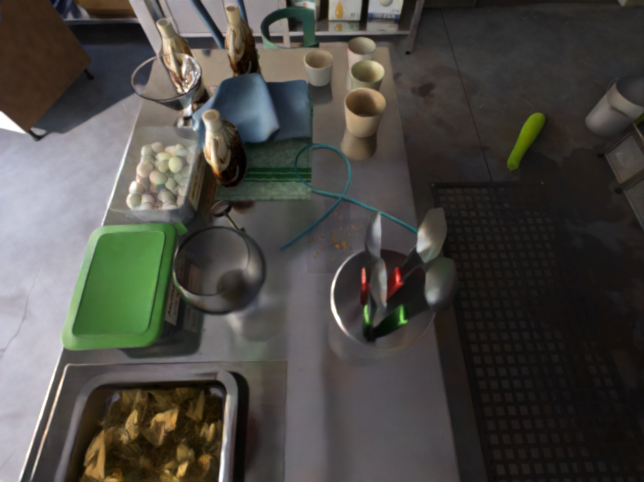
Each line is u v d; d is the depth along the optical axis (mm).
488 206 1545
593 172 1636
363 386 428
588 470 1087
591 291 1361
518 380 1209
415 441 401
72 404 413
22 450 1108
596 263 1417
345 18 1930
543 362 1237
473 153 1688
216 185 570
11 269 1399
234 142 509
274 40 2100
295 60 719
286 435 403
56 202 1550
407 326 451
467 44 2086
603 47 2076
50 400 420
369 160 595
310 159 590
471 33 2137
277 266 503
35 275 1387
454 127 1769
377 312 467
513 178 1618
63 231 1481
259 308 474
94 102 1847
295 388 427
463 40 2104
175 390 406
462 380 1208
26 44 1519
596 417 1151
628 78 1635
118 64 1993
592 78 1946
